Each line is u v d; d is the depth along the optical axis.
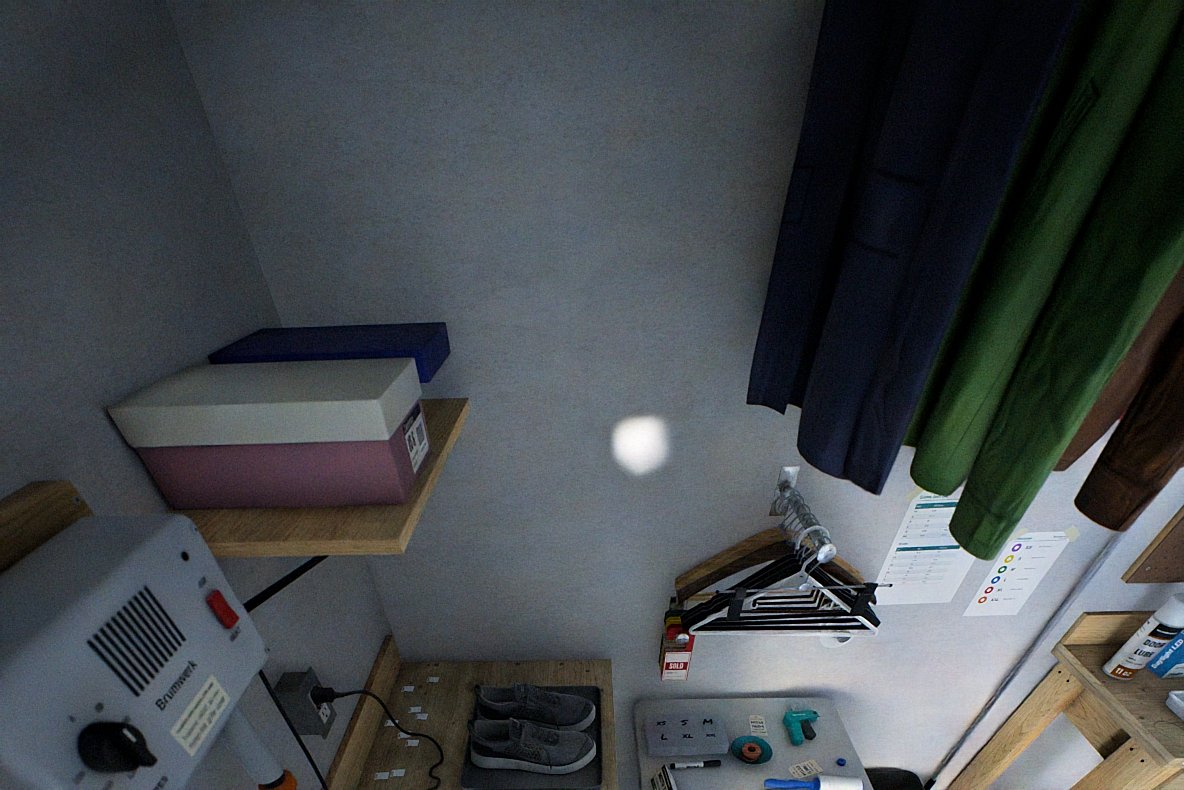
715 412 0.994
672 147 0.743
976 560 1.219
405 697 1.318
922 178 0.432
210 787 0.723
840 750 1.372
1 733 0.332
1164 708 1.213
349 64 0.691
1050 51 0.312
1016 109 0.334
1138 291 0.390
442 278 0.853
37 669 0.355
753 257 0.829
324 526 0.604
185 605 0.485
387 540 0.579
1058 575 1.246
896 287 0.480
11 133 0.478
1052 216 0.453
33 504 0.460
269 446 0.588
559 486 1.102
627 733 1.694
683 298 0.868
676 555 1.219
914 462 0.650
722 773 1.333
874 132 0.496
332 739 1.067
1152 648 1.209
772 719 1.455
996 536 0.536
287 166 0.761
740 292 0.861
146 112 0.626
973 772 1.753
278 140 0.742
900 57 0.461
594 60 0.686
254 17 0.664
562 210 0.792
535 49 0.680
